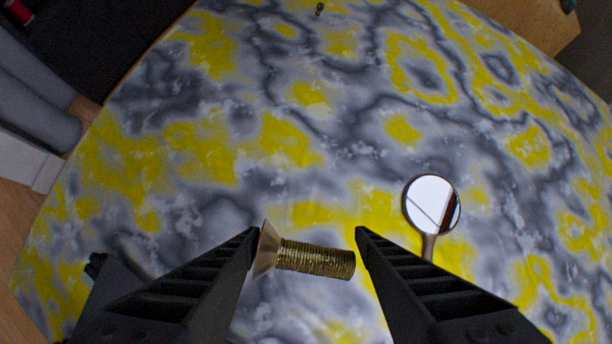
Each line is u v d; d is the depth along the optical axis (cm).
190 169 42.7
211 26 52.5
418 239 39.8
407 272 7.3
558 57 88.5
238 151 43.6
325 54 49.9
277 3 54.7
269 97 46.7
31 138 107.8
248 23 52.6
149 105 46.4
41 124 97.6
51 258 37.5
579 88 51.4
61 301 35.4
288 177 42.4
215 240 39.5
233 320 36.2
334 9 54.2
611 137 47.3
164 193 41.5
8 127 88.8
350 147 44.1
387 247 9.3
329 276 11.5
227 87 47.4
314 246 11.8
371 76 48.5
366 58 49.8
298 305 37.0
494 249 39.3
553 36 57.6
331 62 49.3
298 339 35.6
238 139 44.3
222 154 43.5
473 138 45.1
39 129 98.1
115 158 43.2
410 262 8.3
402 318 6.0
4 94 71.8
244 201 41.3
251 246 10.6
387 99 47.0
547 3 52.0
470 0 66.1
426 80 48.6
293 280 38.0
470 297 5.5
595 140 46.6
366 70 48.9
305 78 48.0
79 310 35.2
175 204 41.0
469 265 38.6
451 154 44.1
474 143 44.8
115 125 45.3
